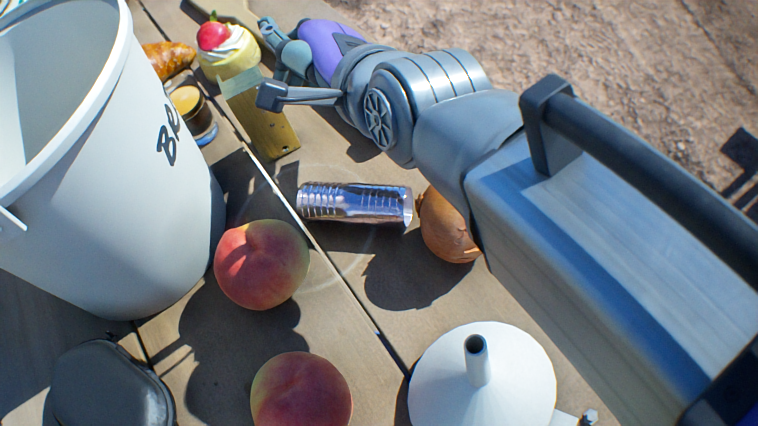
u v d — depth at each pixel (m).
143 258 0.525
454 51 0.336
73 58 0.592
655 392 0.155
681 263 0.166
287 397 0.422
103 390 0.526
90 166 0.427
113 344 0.571
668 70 1.213
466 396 0.388
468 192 0.251
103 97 0.404
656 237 0.178
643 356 0.157
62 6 0.536
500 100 0.273
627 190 0.198
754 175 0.987
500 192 0.232
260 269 0.496
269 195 0.622
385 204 0.514
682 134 1.123
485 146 0.261
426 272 0.508
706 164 1.062
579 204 0.207
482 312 0.468
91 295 0.543
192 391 0.542
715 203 0.135
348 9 1.789
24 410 0.610
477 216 0.259
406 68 0.324
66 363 0.559
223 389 0.531
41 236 0.445
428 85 0.318
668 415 0.151
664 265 0.170
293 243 0.510
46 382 0.617
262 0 0.804
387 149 0.347
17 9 0.546
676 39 1.240
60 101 0.631
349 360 0.497
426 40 1.592
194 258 0.578
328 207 0.541
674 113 1.156
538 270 0.217
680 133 1.127
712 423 0.120
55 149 0.388
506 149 0.246
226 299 0.579
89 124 0.401
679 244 0.171
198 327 0.575
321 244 0.567
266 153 0.632
